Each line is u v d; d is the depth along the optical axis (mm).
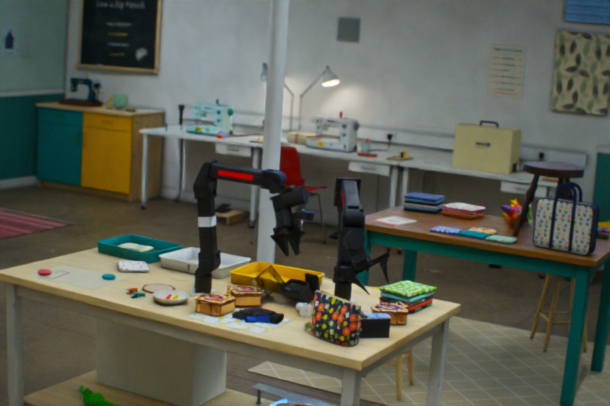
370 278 7251
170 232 8394
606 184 7844
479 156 7786
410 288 3469
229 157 9585
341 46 8860
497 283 7320
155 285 3546
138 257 3894
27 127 10102
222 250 7851
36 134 10234
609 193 7840
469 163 7834
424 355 5539
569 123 7942
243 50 9363
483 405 4805
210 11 9490
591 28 7750
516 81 8115
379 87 8731
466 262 7958
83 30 10279
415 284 3528
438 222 5367
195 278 3472
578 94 7841
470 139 7805
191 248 4003
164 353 3816
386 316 3119
